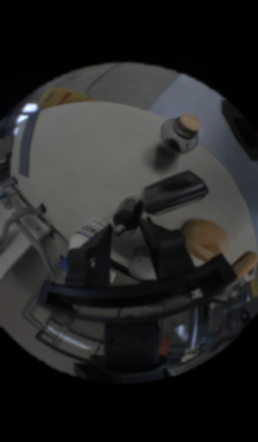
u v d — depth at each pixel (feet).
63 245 1.151
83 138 0.434
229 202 0.370
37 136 0.431
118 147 0.434
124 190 0.562
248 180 0.294
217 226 0.385
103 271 0.313
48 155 0.538
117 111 0.302
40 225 0.834
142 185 0.517
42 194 0.788
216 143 0.322
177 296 0.179
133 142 0.401
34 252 1.370
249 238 0.369
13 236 0.551
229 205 0.378
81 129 0.397
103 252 0.358
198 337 0.826
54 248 1.342
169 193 0.338
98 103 0.270
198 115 0.244
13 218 0.484
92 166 0.529
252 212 0.383
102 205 0.657
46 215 0.942
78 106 0.280
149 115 0.287
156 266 0.290
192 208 0.491
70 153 0.505
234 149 0.249
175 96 0.194
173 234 0.204
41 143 0.477
